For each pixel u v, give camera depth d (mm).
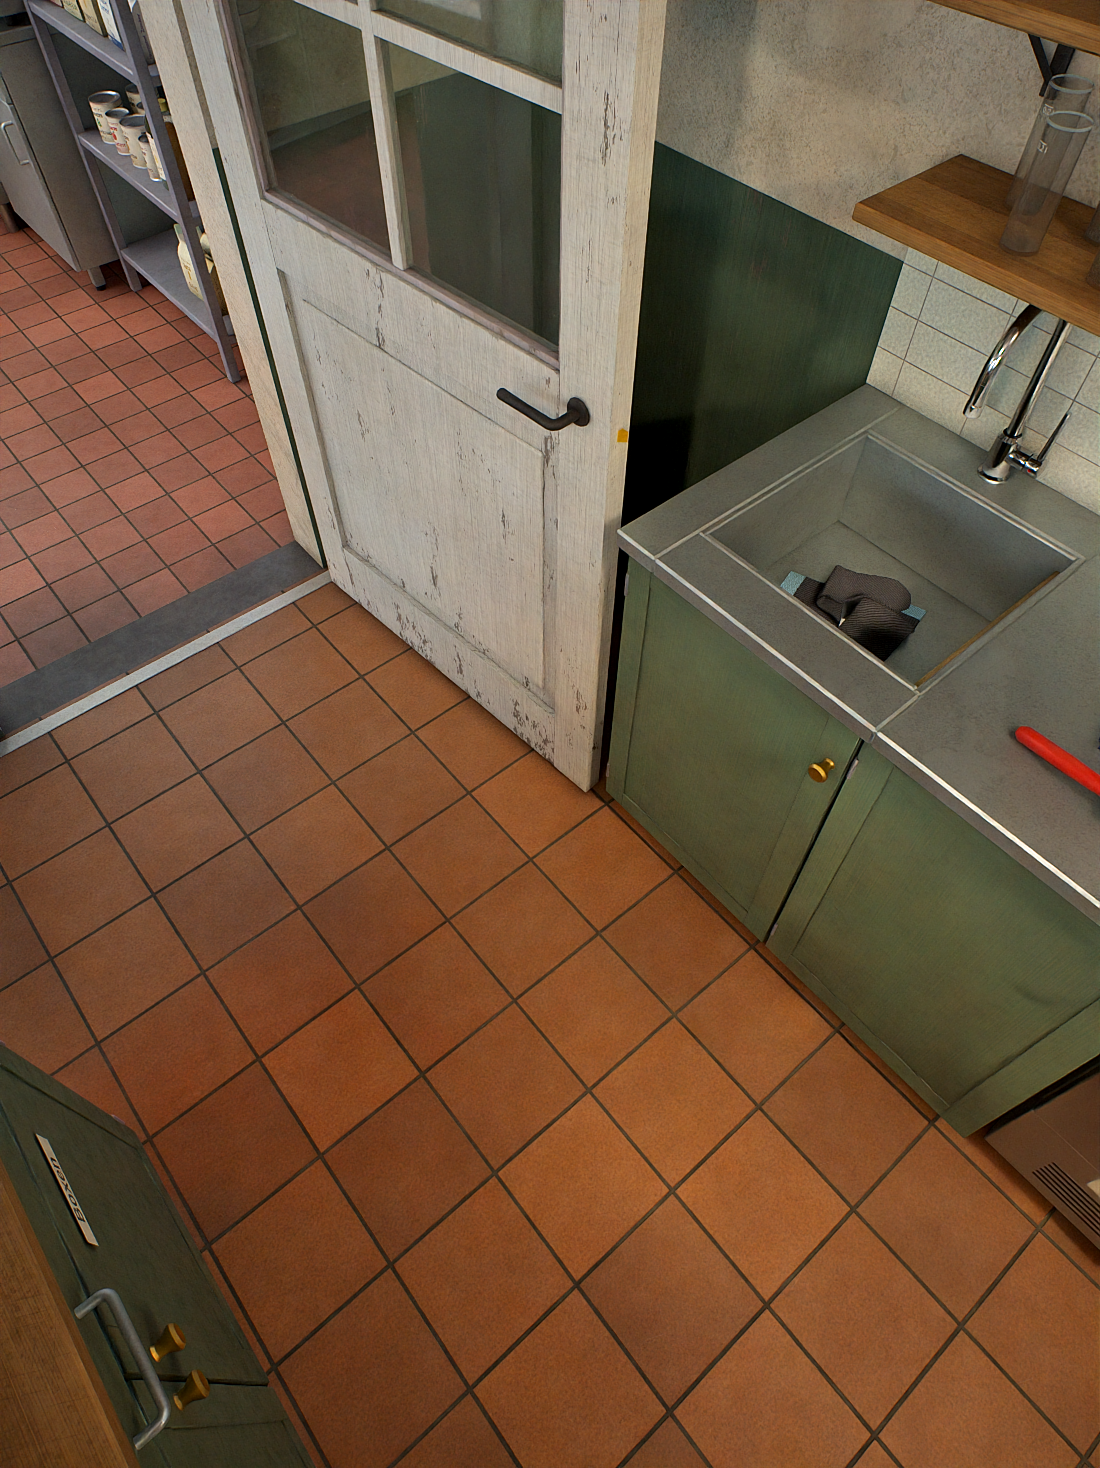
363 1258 1685
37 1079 1343
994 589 1611
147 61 2555
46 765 2313
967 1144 1801
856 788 1403
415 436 1866
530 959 2019
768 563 1725
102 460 3010
